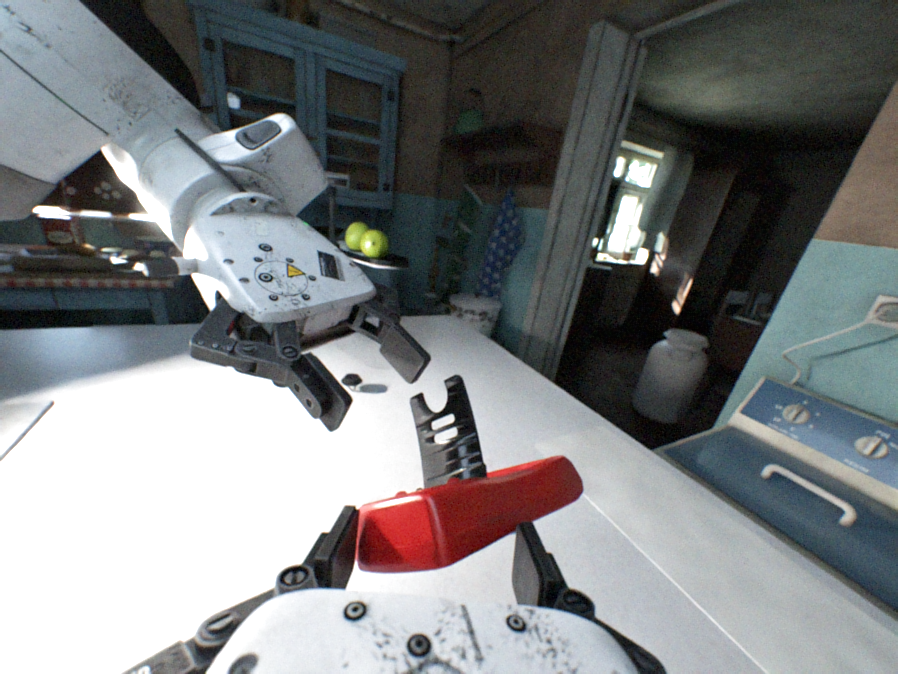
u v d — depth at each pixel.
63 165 0.219
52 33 0.177
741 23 1.778
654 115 3.257
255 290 0.199
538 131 1.448
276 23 1.625
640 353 3.630
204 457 0.509
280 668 0.070
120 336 0.827
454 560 0.127
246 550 0.389
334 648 0.075
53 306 1.380
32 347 0.731
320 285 0.228
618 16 1.263
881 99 2.388
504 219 1.785
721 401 2.780
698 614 0.387
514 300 1.870
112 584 0.341
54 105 0.192
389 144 2.074
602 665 0.078
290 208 0.296
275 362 0.188
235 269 0.203
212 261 0.204
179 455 0.506
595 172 1.518
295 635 0.078
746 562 0.457
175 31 1.702
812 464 0.765
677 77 2.474
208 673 0.071
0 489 0.420
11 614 0.309
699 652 0.351
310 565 0.127
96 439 0.514
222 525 0.413
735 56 2.096
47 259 1.324
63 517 0.398
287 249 0.234
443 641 0.079
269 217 0.249
